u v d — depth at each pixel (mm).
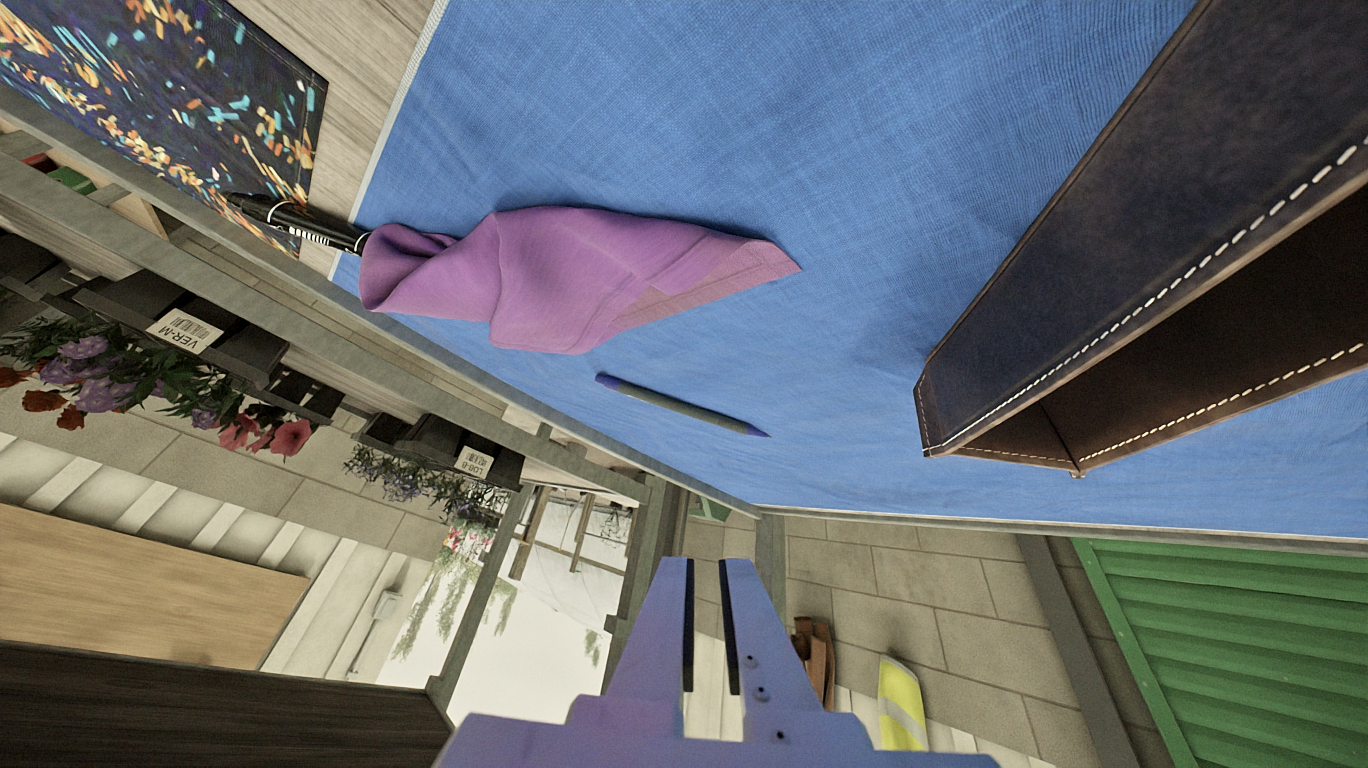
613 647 506
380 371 439
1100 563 1234
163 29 122
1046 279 93
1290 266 71
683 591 75
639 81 99
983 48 74
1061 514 271
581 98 106
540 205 143
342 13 104
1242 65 53
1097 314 77
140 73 143
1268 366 74
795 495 395
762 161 108
